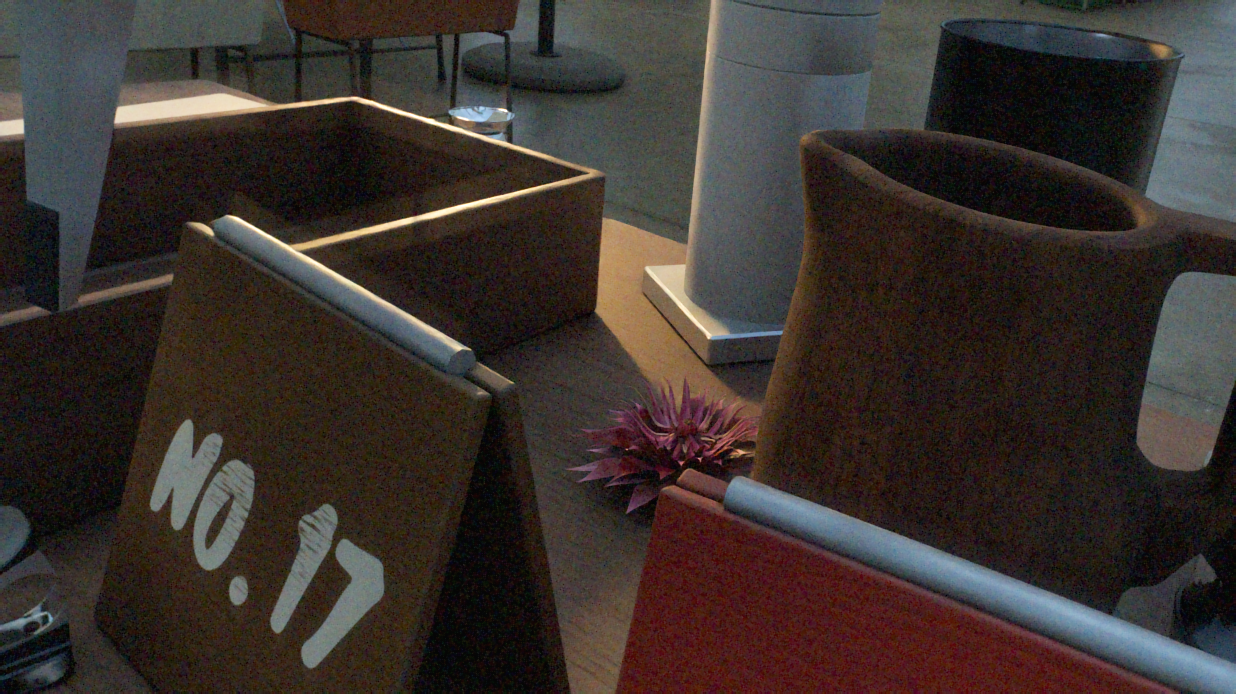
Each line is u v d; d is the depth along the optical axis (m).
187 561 0.358
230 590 0.342
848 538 0.233
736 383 0.605
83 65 0.306
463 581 0.354
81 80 0.307
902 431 0.337
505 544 0.320
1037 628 0.218
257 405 0.339
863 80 0.614
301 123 0.712
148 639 0.369
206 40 2.593
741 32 0.593
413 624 0.290
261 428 0.337
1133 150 0.482
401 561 0.294
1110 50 0.542
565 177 0.655
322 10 2.842
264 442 0.336
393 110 0.724
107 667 0.374
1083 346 0.330
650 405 0.571
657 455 0.487
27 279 0.331
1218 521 0.374
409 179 0.727
